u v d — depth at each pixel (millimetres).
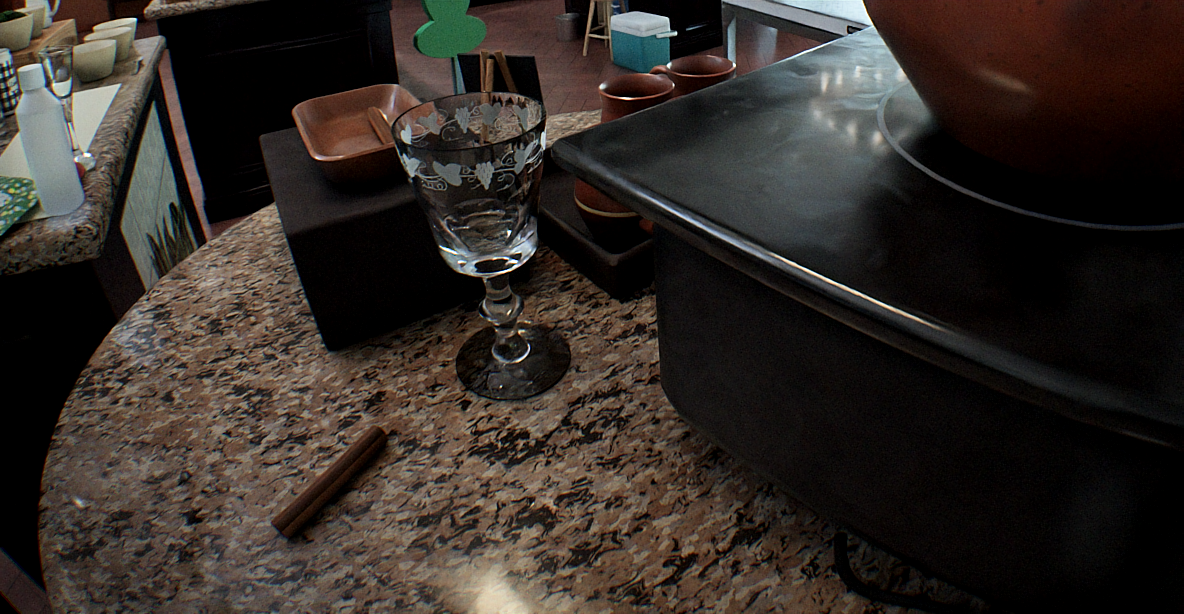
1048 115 162
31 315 316
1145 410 82
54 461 137
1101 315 114
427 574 173
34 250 318
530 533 207
